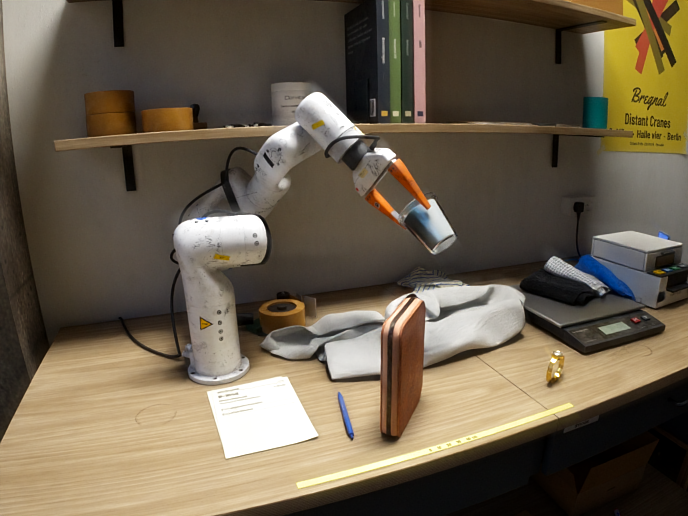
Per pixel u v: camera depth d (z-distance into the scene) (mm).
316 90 1237
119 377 908
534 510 1359
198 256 825
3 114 949
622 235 1348
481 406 795
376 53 1032
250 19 1129
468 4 1195
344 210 1355
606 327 1014
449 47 1333
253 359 987
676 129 1773
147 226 1179
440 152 1413
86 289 1163
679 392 927
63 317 1158
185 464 661
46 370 927
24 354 970
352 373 889
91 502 572
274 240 1307
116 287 1189
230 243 835
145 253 1194
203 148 1177
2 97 942
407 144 1369
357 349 931
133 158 1124
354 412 793
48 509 551
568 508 1322
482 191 1501
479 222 1528
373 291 1385
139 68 1071
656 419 917
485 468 747
